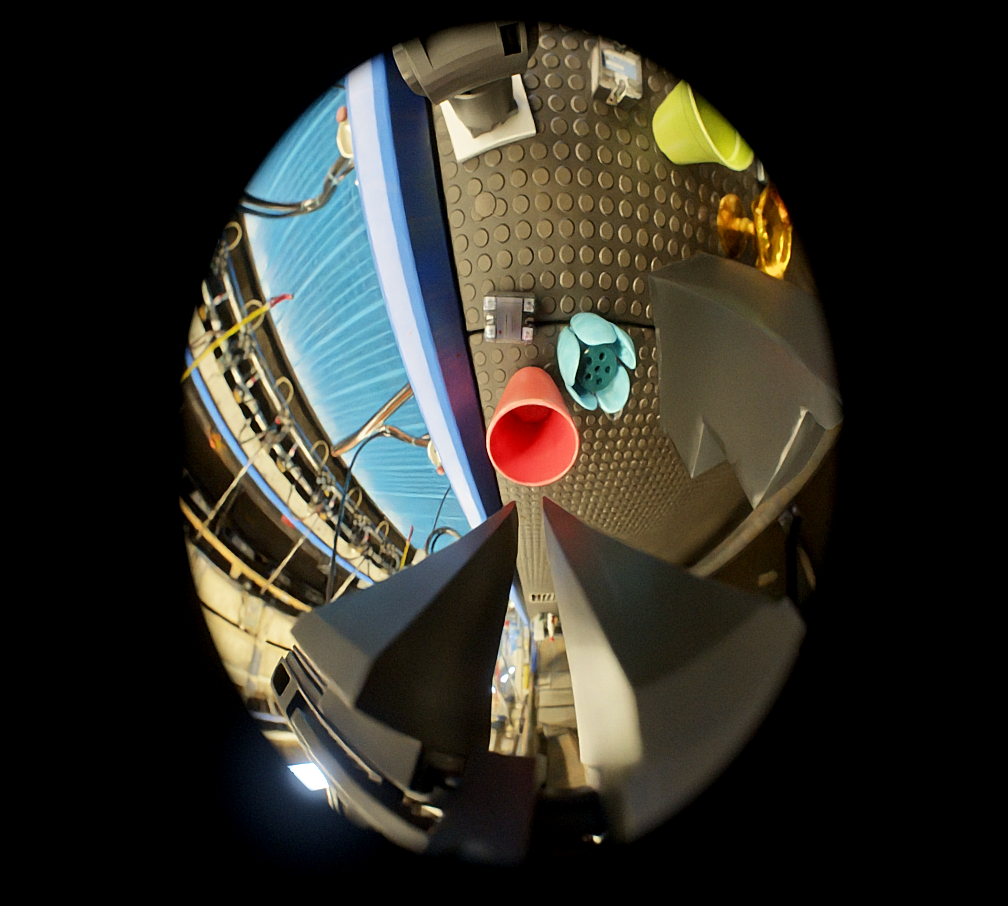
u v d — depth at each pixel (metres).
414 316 0.175
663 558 0.753
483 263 0.178
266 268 0.476
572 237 0.154
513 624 2.464
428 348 0.199
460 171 0.115
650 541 0.595
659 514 0.473
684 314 0.122
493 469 0.415
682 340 0.142
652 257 0.146
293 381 1.298
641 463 0.347
